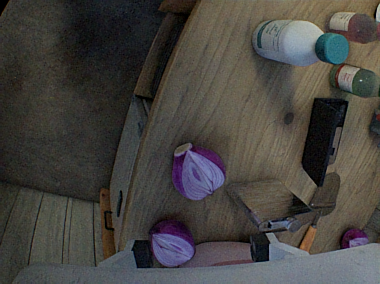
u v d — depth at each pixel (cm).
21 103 74.6
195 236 43.8
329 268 11.8
